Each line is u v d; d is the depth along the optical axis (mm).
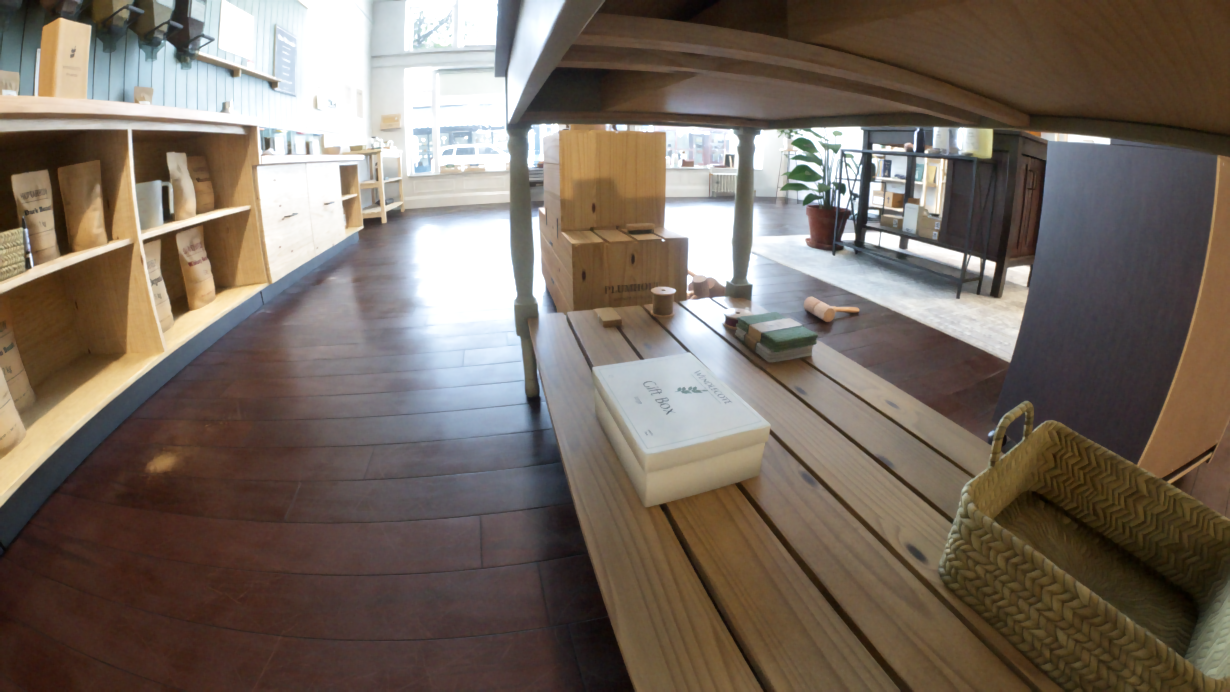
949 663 222
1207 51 80
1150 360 392
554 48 283
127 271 865
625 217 1469
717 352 871
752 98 656
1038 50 199
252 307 1661
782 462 533
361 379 1174
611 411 557
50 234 561
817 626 296
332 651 399
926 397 1045
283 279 2014
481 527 685
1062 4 128
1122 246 467
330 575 529
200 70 1548
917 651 244
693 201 6071
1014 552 233
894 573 335
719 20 422
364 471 793
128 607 306
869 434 572
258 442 821
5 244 376
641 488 469
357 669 384
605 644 477
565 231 1430
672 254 1330
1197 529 149
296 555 548
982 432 852
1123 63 156
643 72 660
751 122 1012
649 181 1459
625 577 370
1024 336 731
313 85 3223
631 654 287
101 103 611
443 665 421
